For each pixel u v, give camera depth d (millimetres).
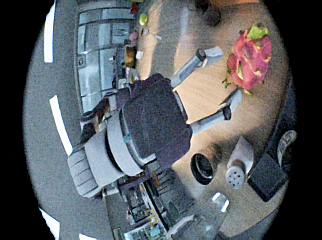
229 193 164
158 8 307
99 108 244
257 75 59
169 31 291
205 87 218
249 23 62
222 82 154
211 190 229
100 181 53
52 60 664
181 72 72
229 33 115
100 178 52
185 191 1566
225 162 184
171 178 1901
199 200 283
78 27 1478
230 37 116
